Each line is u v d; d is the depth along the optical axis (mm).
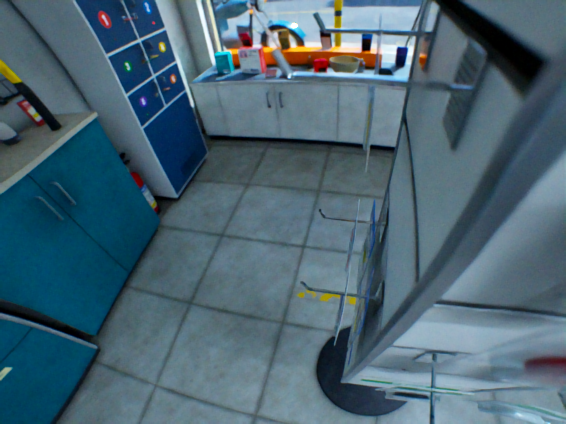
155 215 1535
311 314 1251
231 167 1993
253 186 1839
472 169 107
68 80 1111
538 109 62
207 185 1889
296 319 1241
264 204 1724
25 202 796
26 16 930
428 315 182
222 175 1943
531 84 78
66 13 884
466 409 907
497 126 86
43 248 878
